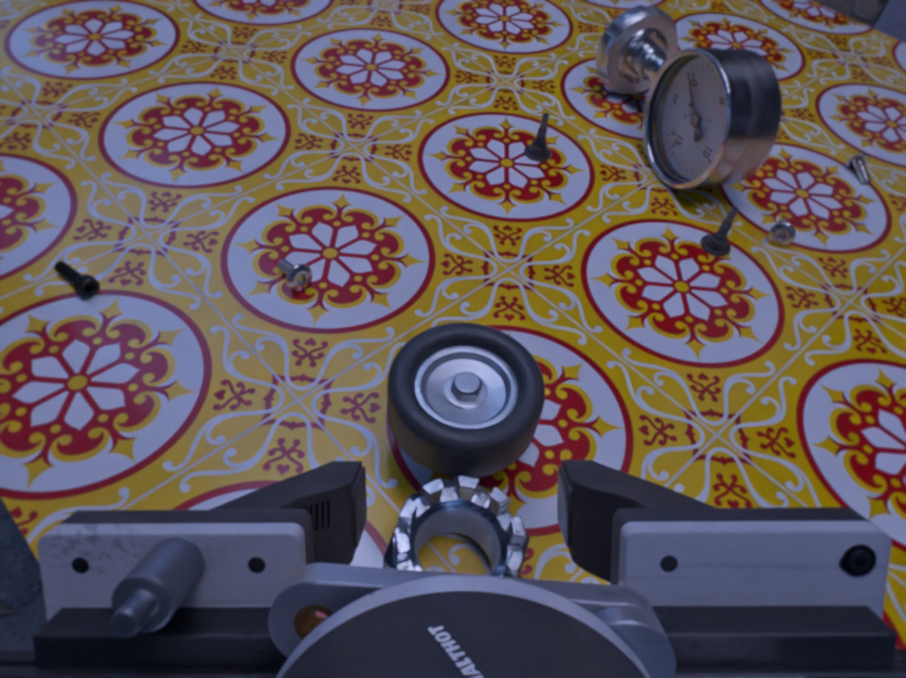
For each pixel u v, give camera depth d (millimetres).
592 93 472
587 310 342
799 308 358
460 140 422
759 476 291
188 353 303
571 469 176
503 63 485
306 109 427
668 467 290
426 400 252
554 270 358
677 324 342
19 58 432
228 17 488
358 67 463
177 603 100
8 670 105
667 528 110
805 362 335
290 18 496
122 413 281
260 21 489
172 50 454
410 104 442
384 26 502
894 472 299
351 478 169
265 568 111
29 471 261
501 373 264
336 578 93
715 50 366
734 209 360
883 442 309
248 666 105
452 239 366
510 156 417
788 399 319
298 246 351
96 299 317
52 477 261
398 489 271
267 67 453
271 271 338
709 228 392
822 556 110
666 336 337
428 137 421
